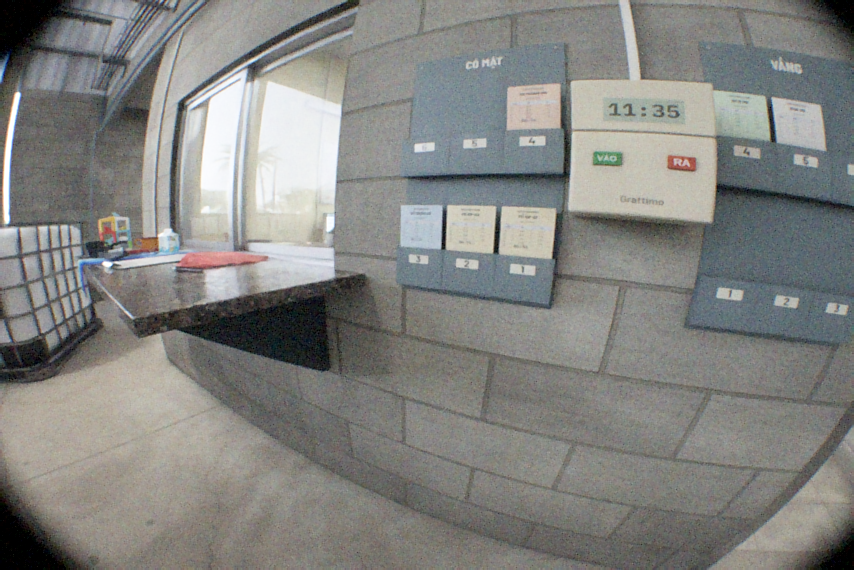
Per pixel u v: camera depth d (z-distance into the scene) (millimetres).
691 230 400
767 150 295
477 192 539
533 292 508
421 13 494
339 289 632
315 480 947
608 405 510
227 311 423
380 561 621
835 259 288
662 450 471
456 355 635
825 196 265
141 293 414
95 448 785
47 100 1599
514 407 600
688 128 287
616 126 327
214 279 558
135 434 958
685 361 436
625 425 500
